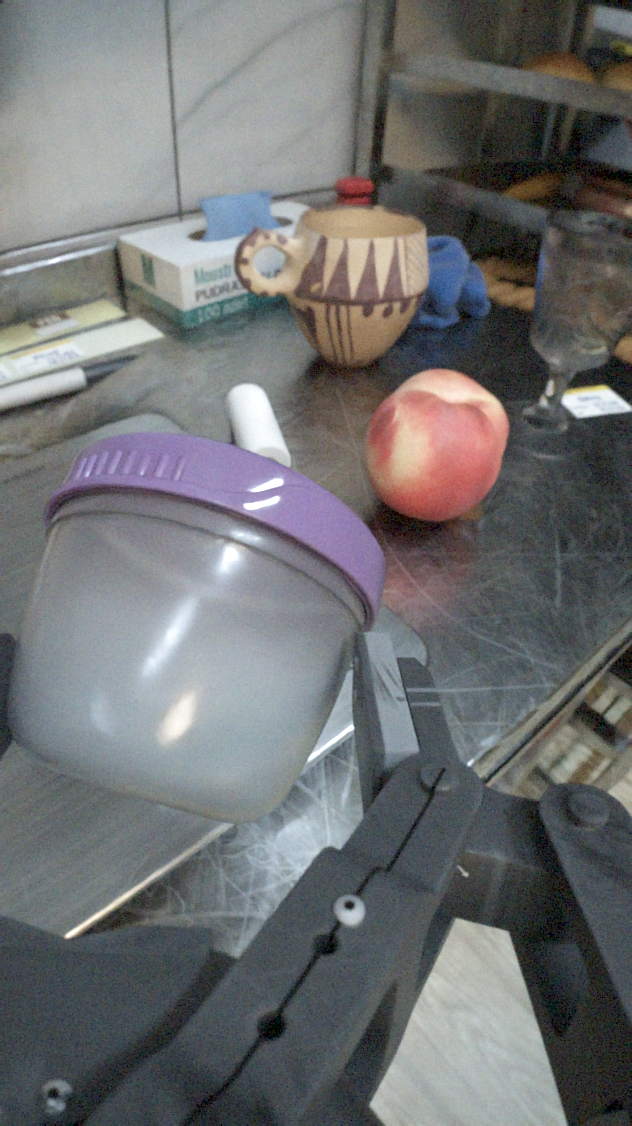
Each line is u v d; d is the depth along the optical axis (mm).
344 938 53
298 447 423
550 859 68
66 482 118
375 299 431
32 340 530
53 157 523
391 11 589
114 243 583
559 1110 760
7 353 513
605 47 880
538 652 302
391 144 760
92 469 112
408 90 721
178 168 608
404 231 473
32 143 504
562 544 361
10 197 521
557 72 578
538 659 299
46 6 433
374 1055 64
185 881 220
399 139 762
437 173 723
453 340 556
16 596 285
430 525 368
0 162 497
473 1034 842
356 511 375
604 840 68
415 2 641
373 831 70
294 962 51
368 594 119
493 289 747
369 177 718
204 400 463
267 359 514
